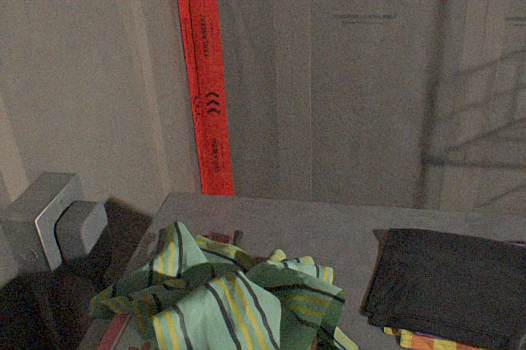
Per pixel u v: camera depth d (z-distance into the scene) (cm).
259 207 74.5
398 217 71.0
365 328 55.7
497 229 67.8
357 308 58.1
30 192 64.9
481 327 53.3
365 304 58.3
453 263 61.2
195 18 118.6
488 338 52.5
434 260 61.8
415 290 58.1
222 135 132.6
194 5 117.1
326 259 64.9
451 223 69.4
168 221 72.9
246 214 73.3
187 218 73.2
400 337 54.5
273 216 72.6
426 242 64.4
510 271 59.5
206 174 137.4
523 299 55.8
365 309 57.7
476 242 63.1
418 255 62.8
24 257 63.5
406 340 53.8
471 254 62.2
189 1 116.8
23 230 61.1
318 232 69.3
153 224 72.5
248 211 73.9
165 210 75.1
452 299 56.6
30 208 62.0
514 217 69.7
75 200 67.9
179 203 76.3
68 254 64.6
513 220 69.2
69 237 63.1
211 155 136.2
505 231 67.4
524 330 39.4
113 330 49.1
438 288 58.1
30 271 64.5
